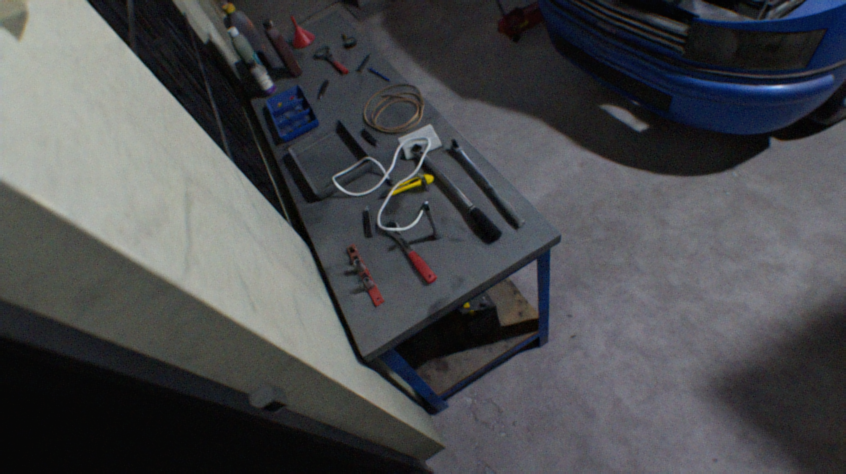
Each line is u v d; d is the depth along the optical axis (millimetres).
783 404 1421
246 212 820
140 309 427
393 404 1110
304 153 1464
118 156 462
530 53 2887
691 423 1453
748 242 1767
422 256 1096
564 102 2526
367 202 1257
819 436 1350
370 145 1407
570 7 2065
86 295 385
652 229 1908
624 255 1869
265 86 1707
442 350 1614
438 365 1584
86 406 2107
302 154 1463
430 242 1115
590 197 2090
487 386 1690
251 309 570
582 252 1928
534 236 1048
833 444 1330
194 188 626
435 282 1041
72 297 380
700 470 1374
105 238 359
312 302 910
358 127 1480
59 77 438
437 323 1683
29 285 352
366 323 1022
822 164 1888
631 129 2277
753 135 2065
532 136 2429
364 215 1230
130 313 424
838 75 1533
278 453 1740
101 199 385
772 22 1401
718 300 1663
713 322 1621
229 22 1705
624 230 1940
